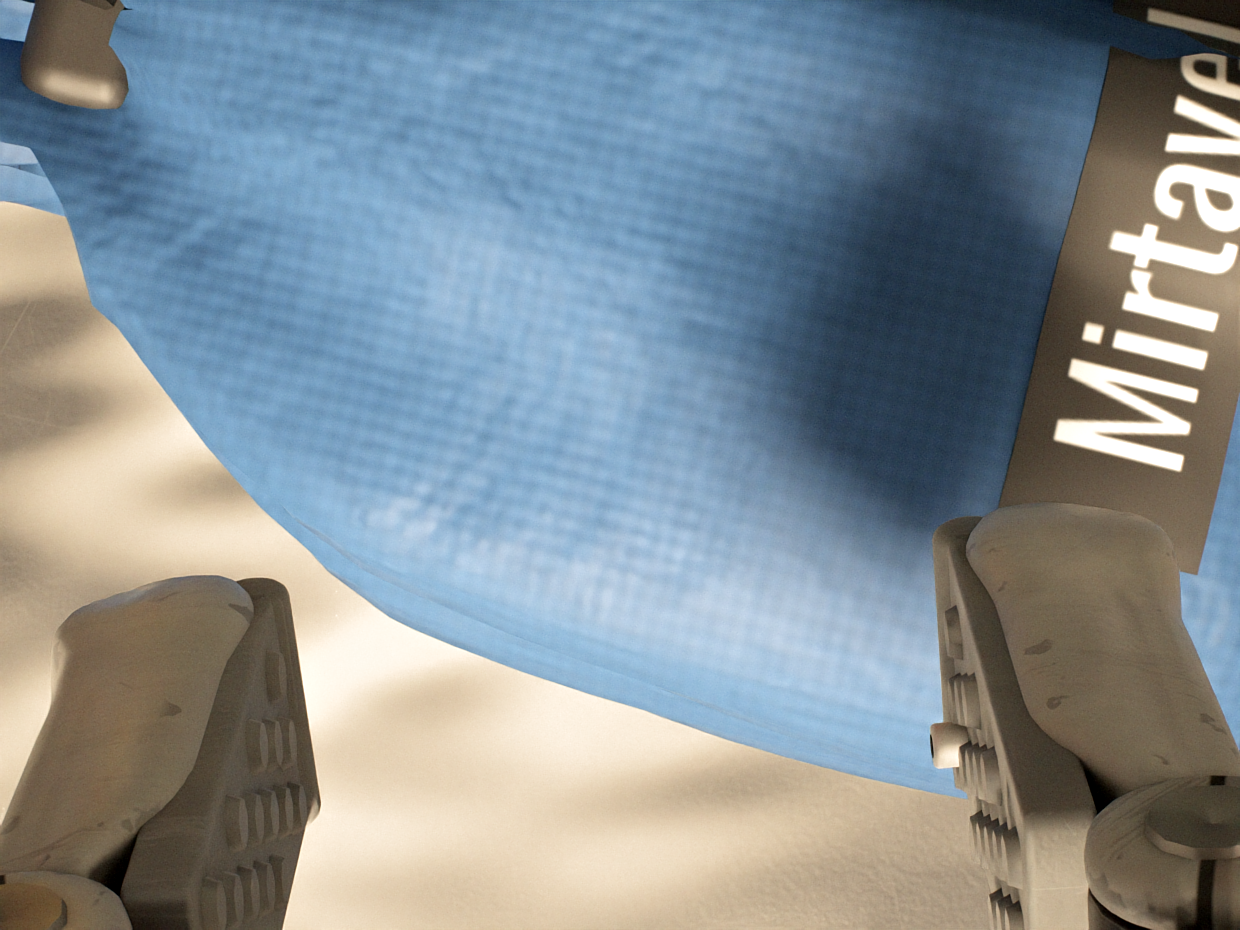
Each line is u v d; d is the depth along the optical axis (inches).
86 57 11.06
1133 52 9.88
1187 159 9.73
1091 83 9.81
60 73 11.07
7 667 12.84
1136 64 9.82
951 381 9.90
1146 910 5.80
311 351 10.50
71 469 12.82
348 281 10.46
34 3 11.15
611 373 10.17
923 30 9.89
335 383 10.44
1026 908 6.20
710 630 10.23
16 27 11.24
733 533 10.14
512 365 10.28
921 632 10.09
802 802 12.69
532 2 10.24
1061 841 6.12
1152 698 6.48
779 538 10.10
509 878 12.75
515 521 10.28
